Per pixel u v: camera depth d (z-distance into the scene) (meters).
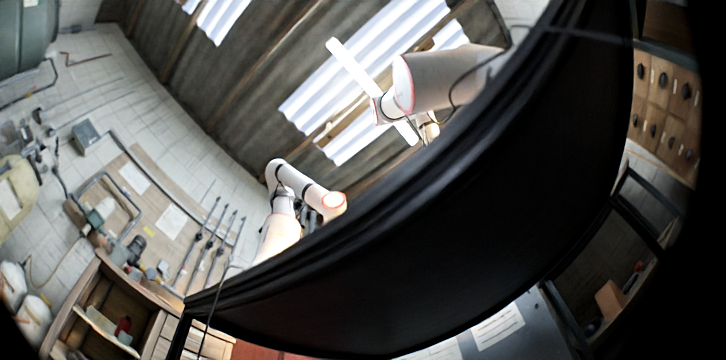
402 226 0.223
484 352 0.459
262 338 0.516
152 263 0.988
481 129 0.211
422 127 0.744
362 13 2.010
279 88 2.361
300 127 2.546
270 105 2.498
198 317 0.425
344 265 0.252
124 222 0.997
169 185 1.614
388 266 0.313
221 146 2.669
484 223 0.291
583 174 0.291
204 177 2.090
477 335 0.581
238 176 2.566
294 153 2.549
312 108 2.478
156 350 0.359
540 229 0.342
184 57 2.269
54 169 0.514
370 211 0.261
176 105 2.373
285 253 0.315
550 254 0.458
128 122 1.569
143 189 1.335
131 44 2.106
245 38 2.170
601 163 0.295
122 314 0.494
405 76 0.371
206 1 1.925
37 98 0.583
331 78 2.276
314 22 2.056
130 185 1.237
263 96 2.453
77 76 1.119
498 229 0.305
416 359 0.885
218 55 2.278
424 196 0.217
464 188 0.208
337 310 0.385
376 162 2.701
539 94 0.179
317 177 2.864
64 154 0.750
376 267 0.312
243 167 2.762
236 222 2.033
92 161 1.001
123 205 1.073
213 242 1.469
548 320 0.321
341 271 0.254
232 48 2.198
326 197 0.656
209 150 2.432
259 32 2.137
